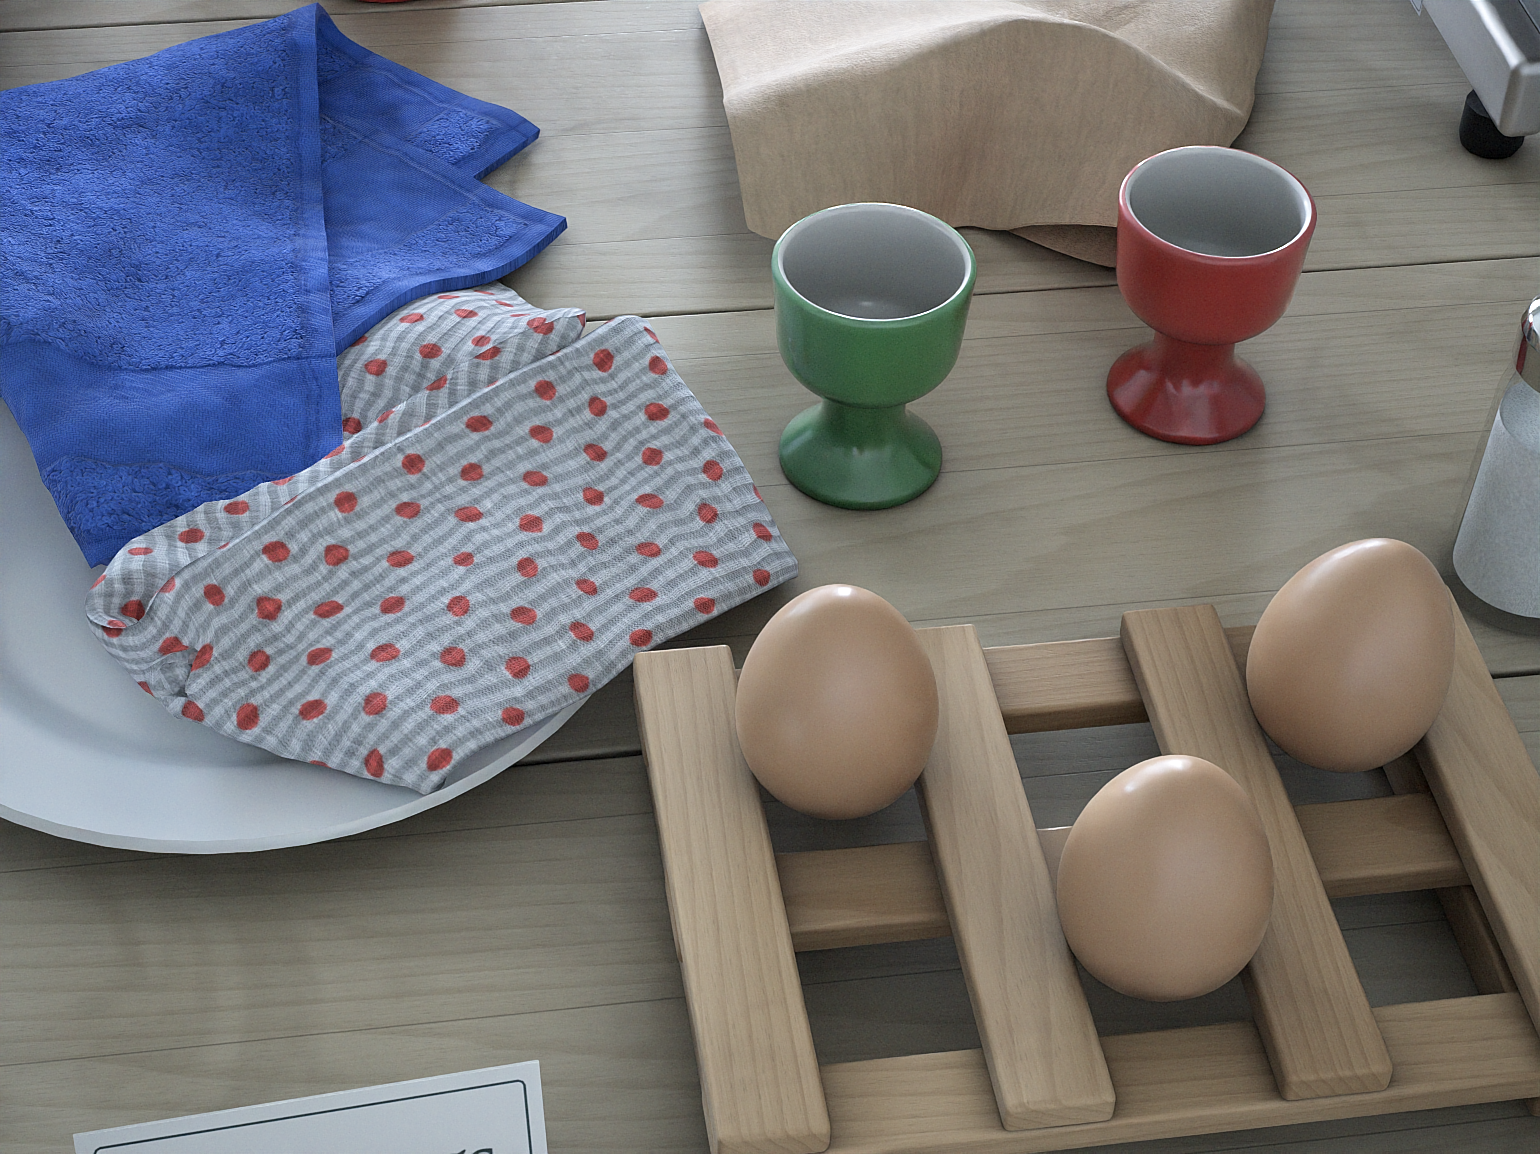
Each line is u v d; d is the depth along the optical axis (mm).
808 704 588
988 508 730
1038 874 600
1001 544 720
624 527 683
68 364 699
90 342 707
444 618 646
